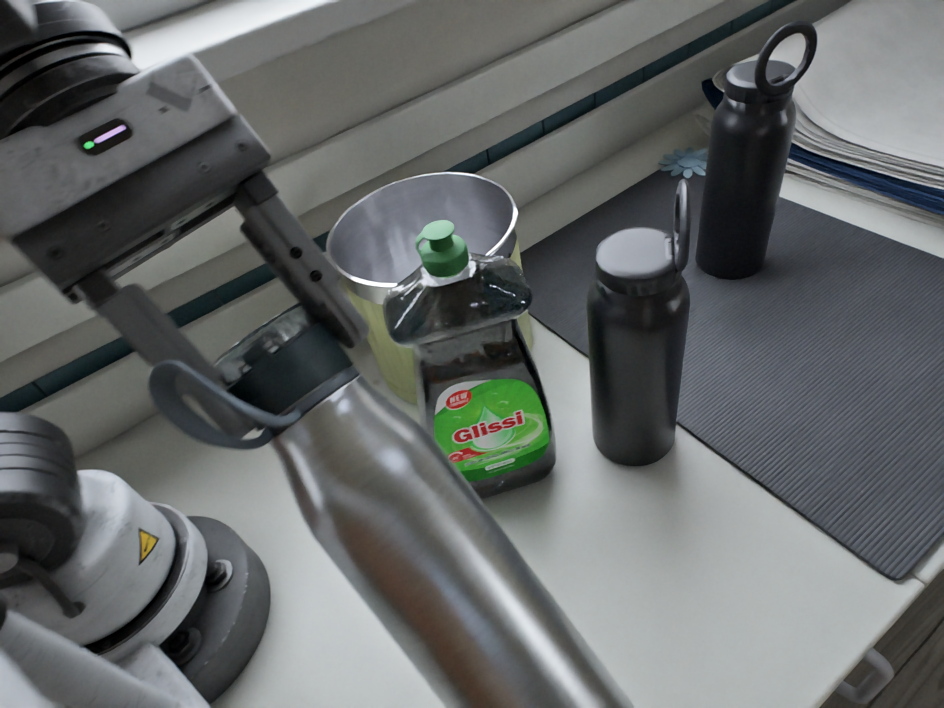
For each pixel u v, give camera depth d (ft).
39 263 0.701
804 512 1.617
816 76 2.596
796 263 2.277
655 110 3.066
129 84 0.752
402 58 2.267
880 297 2.093
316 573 1.742
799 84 2.546
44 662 0.716
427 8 2.225
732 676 1.397
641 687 1.411
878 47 2.751
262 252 0.916
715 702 1.368
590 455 1.863
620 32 2.726
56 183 0.711
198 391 0.797
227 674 1.538
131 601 1.339
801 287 2.187
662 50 3.023
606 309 1.419
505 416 1.590
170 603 1.395
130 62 0.778
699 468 1.772
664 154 2.942
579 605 1.560
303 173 2.192
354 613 1.643
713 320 2.146
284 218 0.858
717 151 1.978
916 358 1.897
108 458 2.187
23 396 2.094
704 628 1.476
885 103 2.624
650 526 1.675
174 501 2.005
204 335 2.245
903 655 3.957
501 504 1.797
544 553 1.671
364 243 2.106
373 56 2.199
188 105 0.779
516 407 1.576
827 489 1.651
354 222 2.035
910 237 2.294
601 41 2.688
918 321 1.995
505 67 2.464
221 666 1.510
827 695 1.350
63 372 2.128
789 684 1.370
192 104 0.782
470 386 1.481
